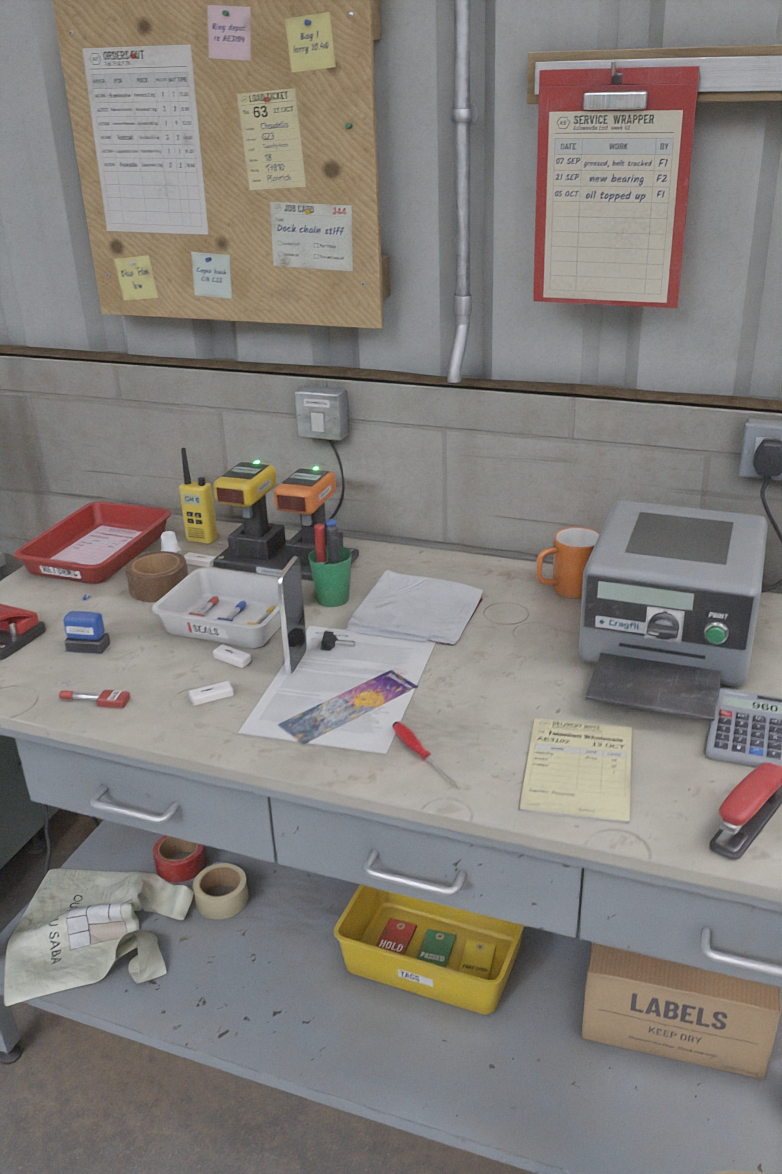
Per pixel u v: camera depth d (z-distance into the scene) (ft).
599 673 4.619
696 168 4.911
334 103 5.148
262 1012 5.716
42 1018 6.696
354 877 4.426
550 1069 5.324
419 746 4.307
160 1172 5.726
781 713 4.390
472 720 4.532
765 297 5.150
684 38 4.678
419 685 4.798
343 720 4.554
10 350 6.799
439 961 5.964
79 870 6.764
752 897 3.642
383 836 4.247
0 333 6.955
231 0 5.094
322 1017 5.672
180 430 6.476
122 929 6.274
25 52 5.884
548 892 4.059
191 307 5.985
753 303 5.145
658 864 3.705
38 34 5.813
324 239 5.499
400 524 6.208
